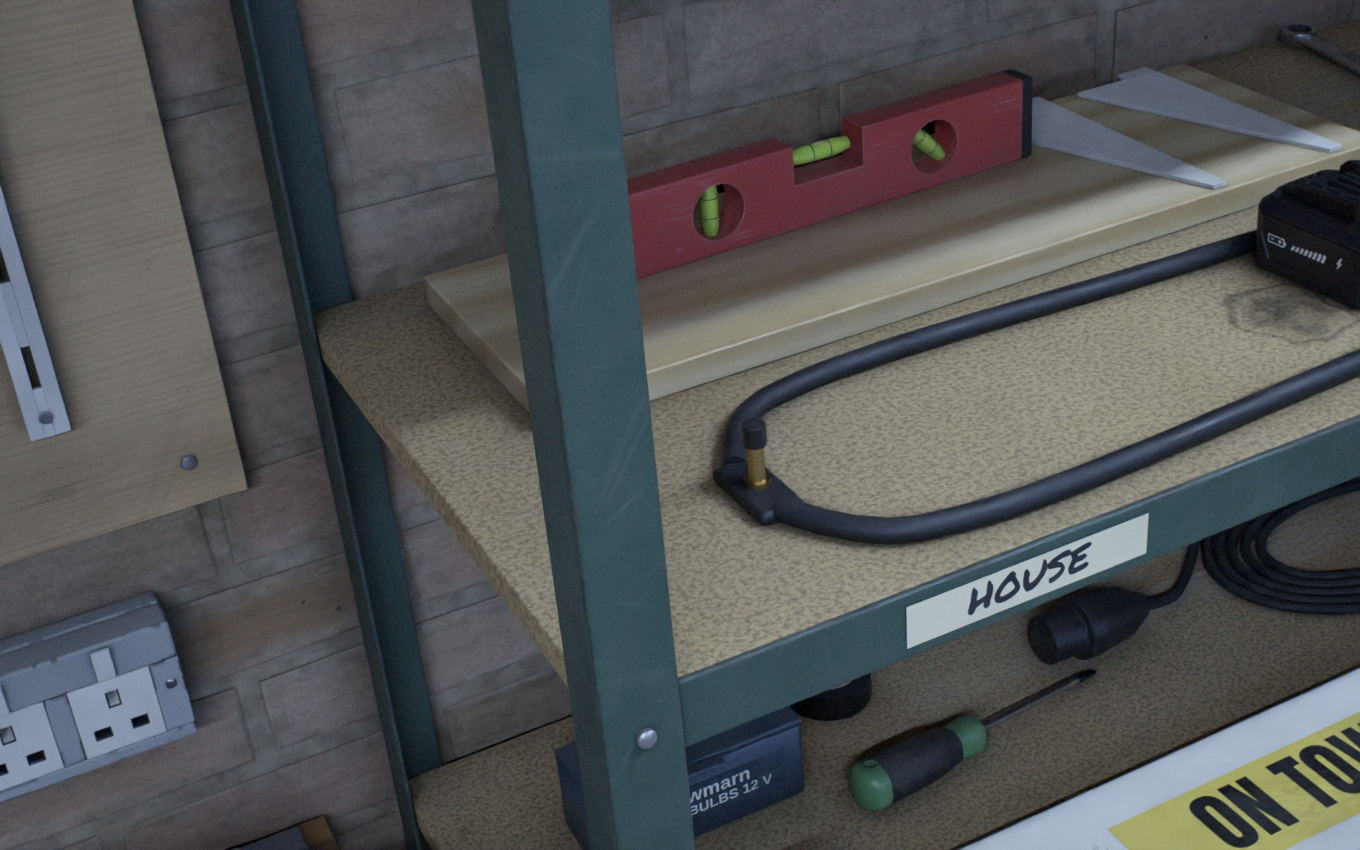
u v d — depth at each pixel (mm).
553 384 631
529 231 605
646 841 742
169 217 976
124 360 999
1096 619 1248
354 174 1037
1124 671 1257
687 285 992
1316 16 1333
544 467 671
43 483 1007
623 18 1075
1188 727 1201
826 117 1172
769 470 839
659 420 901
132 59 932
